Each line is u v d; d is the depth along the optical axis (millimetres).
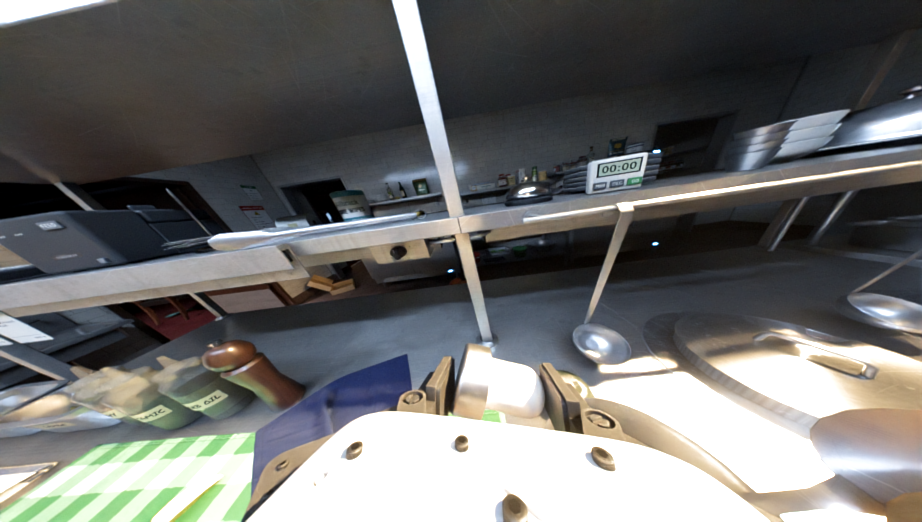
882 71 449
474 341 454
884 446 102
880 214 1534
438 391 88
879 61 447
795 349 282
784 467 204
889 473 99
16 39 187
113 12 178
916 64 1596
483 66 326
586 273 708
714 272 588
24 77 225
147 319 2815
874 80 457
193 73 254
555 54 324
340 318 654
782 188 369
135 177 1446
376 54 268
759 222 2633
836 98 1940
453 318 556
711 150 2533
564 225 398
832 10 319
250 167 2341
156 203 1769
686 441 147
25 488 292
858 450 106
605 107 2204
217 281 315
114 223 330
